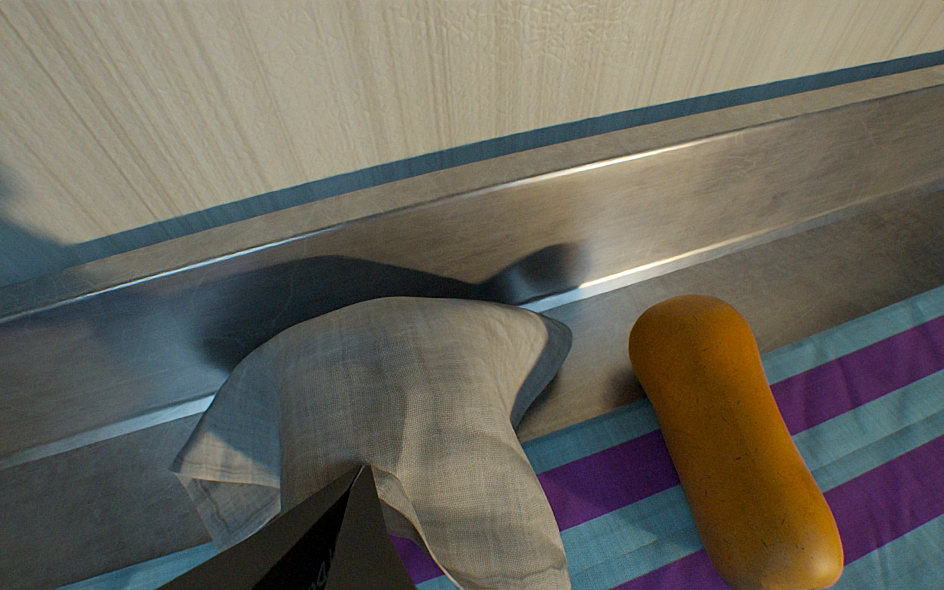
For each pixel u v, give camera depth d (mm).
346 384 137
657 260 280
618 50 202
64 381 197
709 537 160
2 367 178
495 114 209
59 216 178
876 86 233
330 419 129
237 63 158
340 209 187
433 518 125
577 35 190
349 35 163
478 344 154
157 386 222
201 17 143
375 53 171
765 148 225
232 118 172
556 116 220
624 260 268
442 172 200
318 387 137
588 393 232
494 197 195
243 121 175
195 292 182
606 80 212
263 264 183
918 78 238
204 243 180
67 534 200
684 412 178
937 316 243
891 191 310
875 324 243
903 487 186
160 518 203
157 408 236
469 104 201
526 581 119
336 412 130
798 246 291
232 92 165
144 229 196
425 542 104
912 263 274
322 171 204
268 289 195
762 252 289
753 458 156
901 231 294
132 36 141
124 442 230
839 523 180
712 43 213
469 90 196
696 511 168
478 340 156
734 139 213
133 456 225
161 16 139
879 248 285
